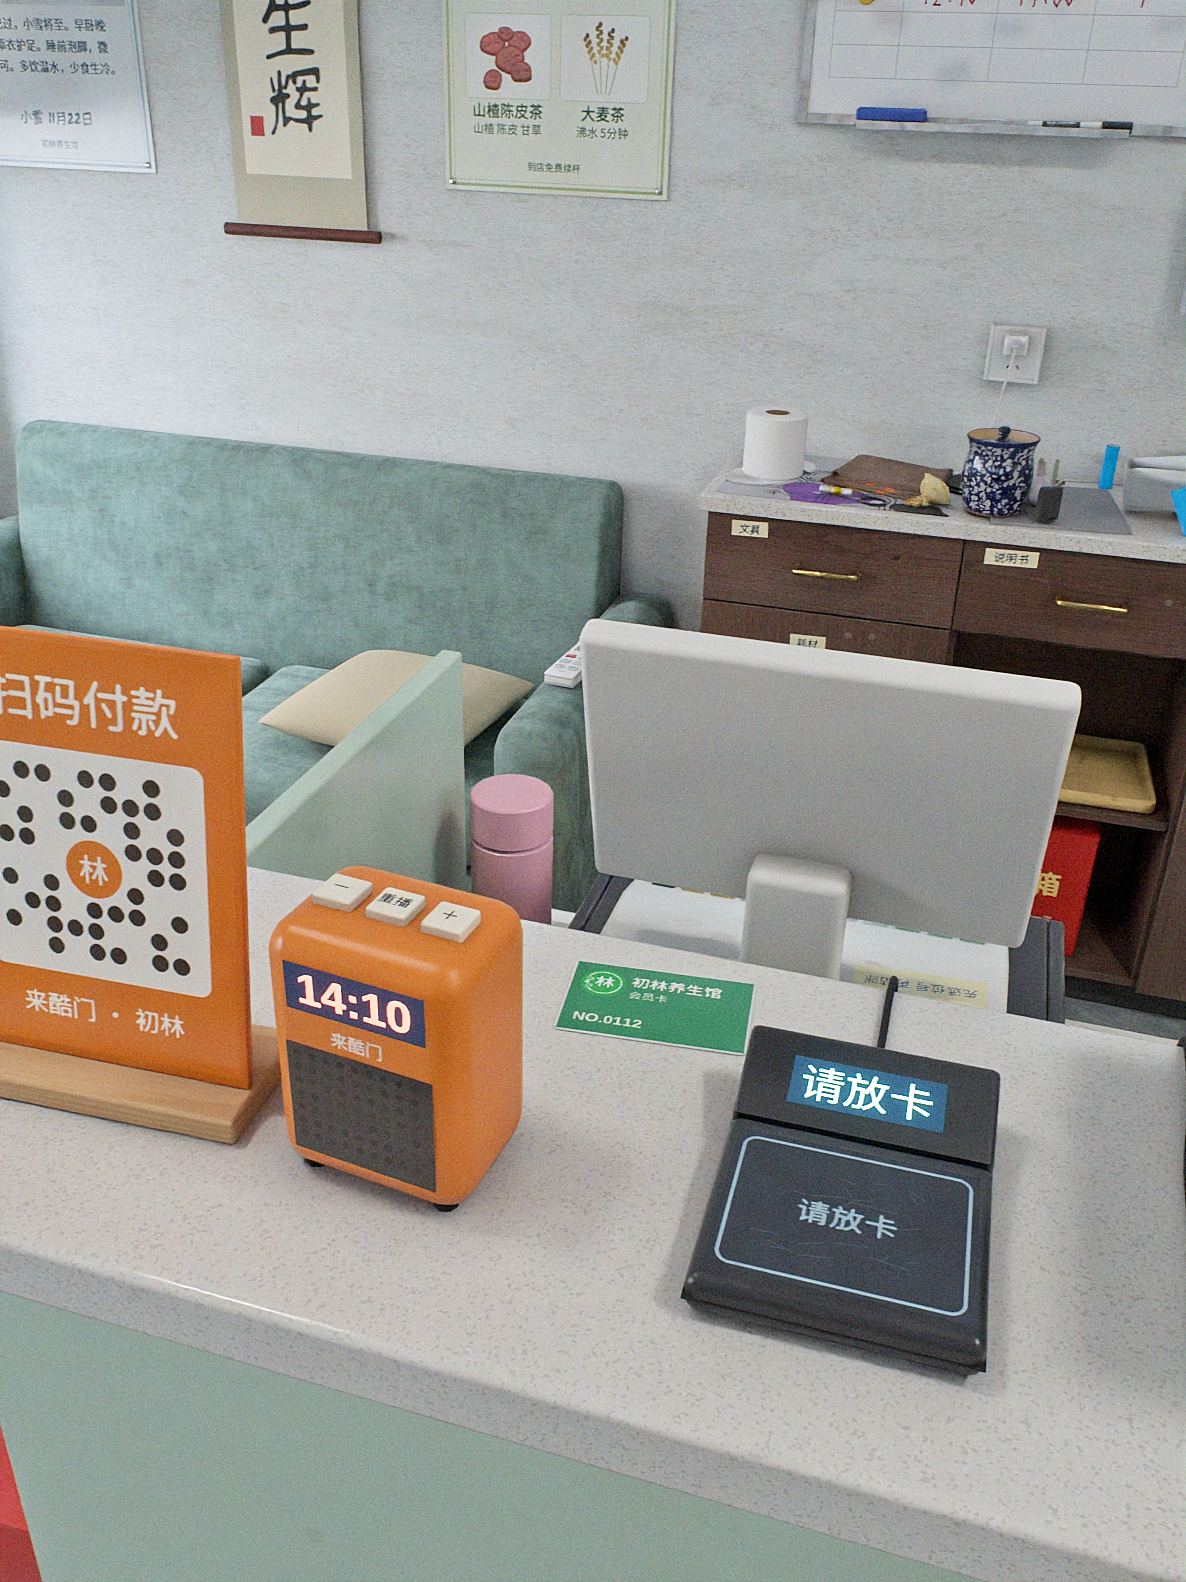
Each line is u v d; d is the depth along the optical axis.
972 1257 0.462
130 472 2.661
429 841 1.063
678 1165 0.524
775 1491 0.418
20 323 2.732
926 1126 0.516
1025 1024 0.609
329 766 0.884
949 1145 0.510
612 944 0.657
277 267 2.521
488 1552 0.594
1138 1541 0.392
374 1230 0.490
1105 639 2.053
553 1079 0.567
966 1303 0.445
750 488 2.164
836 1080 0.533
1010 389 2.241
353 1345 0.449
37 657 0.496
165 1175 0.512
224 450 2.612
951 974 0.884
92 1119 0.538
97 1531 0.685
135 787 0.504
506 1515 0.578
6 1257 0.484
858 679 0.715
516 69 2.244
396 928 0.468
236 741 0.488
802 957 0.815
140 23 2.397
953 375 2.258
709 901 0.959
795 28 2.103
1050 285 2.156
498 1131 0.505
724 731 0.765
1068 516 2.059
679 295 2.331
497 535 2.483
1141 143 2.036
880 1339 0.439
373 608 2.593
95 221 2.587
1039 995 0.950
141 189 2.532
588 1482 0.552
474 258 2.406
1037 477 2.088
